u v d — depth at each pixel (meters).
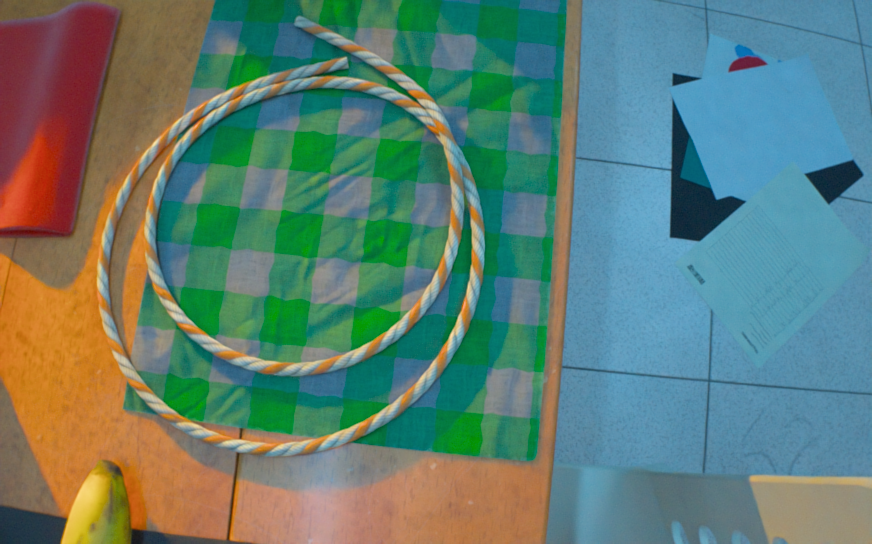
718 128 1.226
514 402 0.386
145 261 0.403
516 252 0.404
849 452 1.103
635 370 1.135
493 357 0.391
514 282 0.400
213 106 0.419
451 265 0.397
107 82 0.430
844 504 0.333
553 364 0.391
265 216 0.408
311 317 0.395
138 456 0.378
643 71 1.255
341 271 0.401
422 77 0.429
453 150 0.404
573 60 0.433
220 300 0.397
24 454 0.377
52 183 0.400
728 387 1.129
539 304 0.398
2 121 0.419
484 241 0.400
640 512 0.612
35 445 0.378
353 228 0.407
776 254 1.178
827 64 1.269
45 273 0.402
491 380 0.388
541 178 0.414
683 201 1.199
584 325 1.151
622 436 1.112
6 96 0.423
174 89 0.428
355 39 0.435
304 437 0.382
